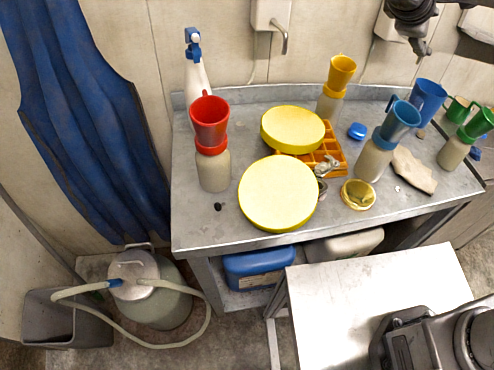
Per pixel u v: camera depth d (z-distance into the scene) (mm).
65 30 388
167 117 717
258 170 477
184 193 513
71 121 557
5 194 578
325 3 528
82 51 443
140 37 510
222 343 1085
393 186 559
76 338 720
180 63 592
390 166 600
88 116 598
